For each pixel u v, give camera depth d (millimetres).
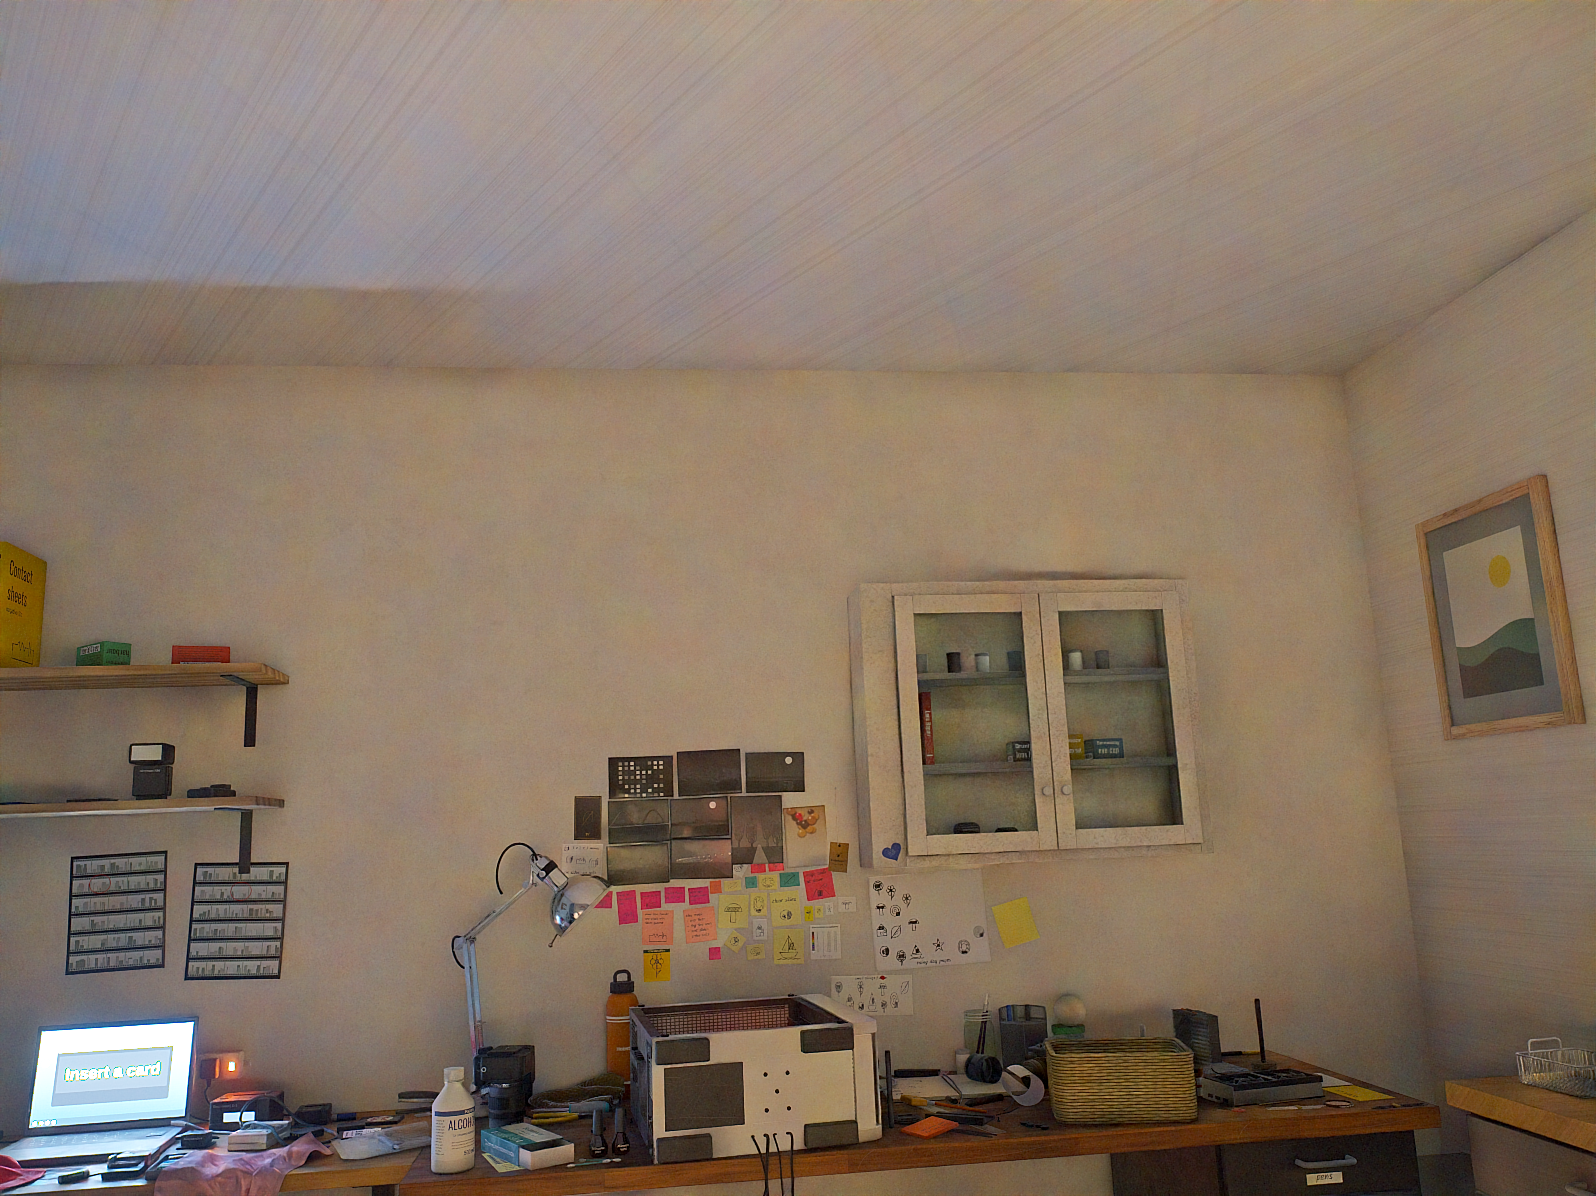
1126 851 2842
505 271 2549
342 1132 2459
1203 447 3257
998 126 2095
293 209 2270
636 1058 2304
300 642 2873
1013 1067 2550
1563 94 2069
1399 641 3114
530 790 2874
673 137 2088
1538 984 2651
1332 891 3070
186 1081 2579
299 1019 2719
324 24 1768
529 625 2946
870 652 2856
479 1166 2172
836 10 1783
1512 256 2671
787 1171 2158
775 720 2977
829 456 3122
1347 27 1869
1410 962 3060
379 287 2597
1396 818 3127
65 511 2862
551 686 2926
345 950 2758
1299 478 3275
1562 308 2553
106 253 2405
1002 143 2148
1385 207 2431
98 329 2745
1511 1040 2736
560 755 2898
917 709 2826
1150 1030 2948
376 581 2921
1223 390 3296
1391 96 2055
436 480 2985
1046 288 2735
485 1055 2474
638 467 3054
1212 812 3070
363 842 2806
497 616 2941
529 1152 2134
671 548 3025
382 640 2897
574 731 2912
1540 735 2634
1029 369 3216
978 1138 2224
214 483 2917
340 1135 2433
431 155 2112
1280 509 3250
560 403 3060
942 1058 2875
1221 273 2696
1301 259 2644
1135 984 2965
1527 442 2659
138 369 2946
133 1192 2148
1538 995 2652
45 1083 2535
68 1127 2514
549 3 1743
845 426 3142
